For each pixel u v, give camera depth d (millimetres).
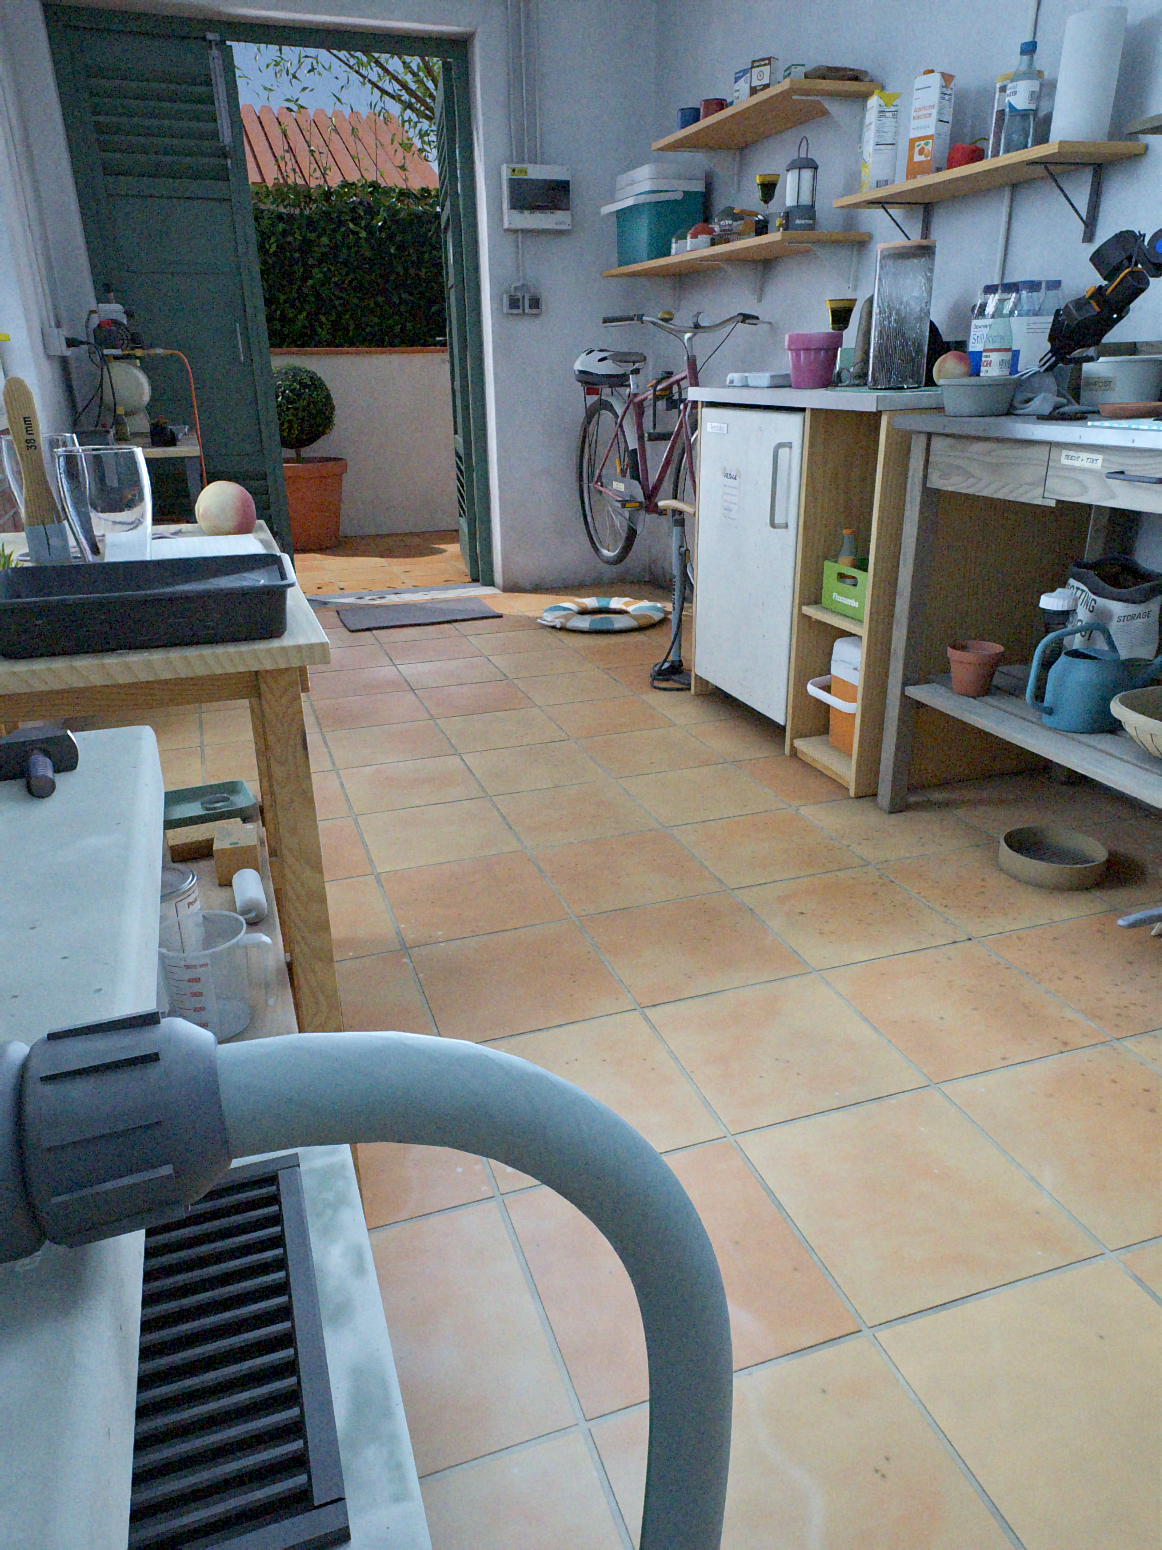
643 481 4102
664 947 1916
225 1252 882
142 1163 148
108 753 367
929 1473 1022
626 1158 186
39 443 1058
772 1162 1404
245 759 2866
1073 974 1817
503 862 2251
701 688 3340
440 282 7002
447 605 4605
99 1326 151
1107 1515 987
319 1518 677
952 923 1986
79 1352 146
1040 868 2097
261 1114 158
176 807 1773
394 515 6564
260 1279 849
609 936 1956
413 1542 674
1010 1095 1526
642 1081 1564
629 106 4367
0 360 2981
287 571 1002
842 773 2597
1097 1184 1365
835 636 2738
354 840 2368
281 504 4629
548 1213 1328
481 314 4586
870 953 1887
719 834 2367
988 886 2117
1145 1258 1256
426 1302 1208
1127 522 2424
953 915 2010
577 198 4417
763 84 3173
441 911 2056
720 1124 1477
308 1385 762
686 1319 201
